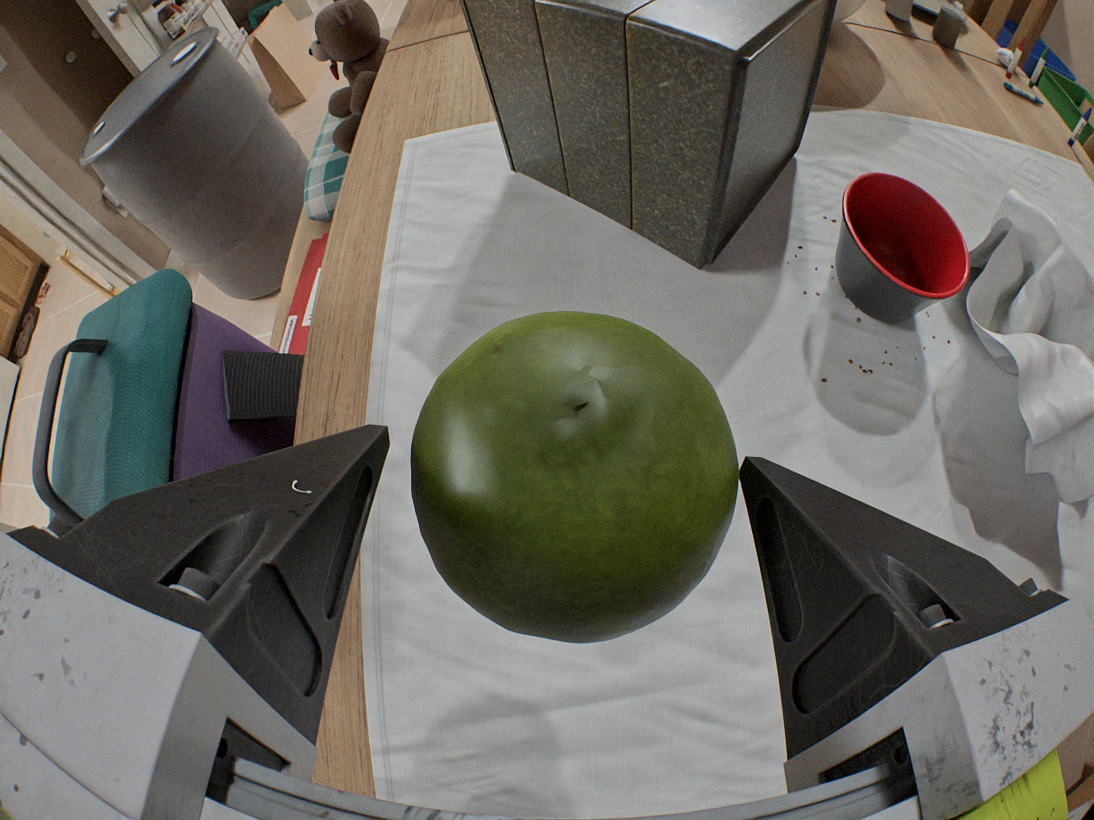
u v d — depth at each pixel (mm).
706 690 201
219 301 1370
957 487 207
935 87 317
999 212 216
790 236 277
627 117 207
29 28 477
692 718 197
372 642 234
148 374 221
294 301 697
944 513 205
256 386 307
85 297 1640
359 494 83
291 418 367
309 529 60
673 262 283
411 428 273
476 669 222
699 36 144
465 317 292
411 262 314
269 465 72
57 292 1768
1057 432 154
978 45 346
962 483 207
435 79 395
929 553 58
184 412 247
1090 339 173
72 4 607
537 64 212
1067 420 148
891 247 251
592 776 193
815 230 276
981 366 226
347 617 242
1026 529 185
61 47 656
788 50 173
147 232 1288
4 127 553
